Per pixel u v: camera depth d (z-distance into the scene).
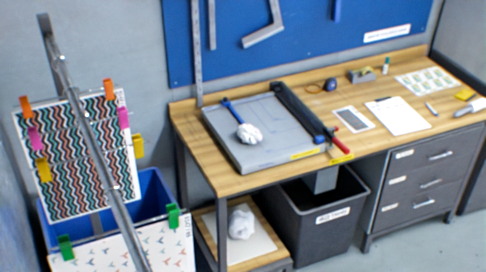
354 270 3.117
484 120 2.829
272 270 2.913
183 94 2.723
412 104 2.828
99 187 1.676
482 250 3.237
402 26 3.017
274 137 2.518
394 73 3.058
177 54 2.545
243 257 2.935
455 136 2.796
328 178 2.718
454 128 2.764
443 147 2.816
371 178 2.886
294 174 2.447
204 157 2.493
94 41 2.353
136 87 2.586
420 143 2.729
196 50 2.535
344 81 2.990
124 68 2.495
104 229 2.922
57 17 2.222
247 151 2.440
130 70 2.515
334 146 2.561
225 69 2.712
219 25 2.538
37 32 2.227
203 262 3.152
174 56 2.545
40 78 2.360
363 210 3.058
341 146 2.392
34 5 2.154
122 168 1.665
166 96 2.689
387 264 3.152
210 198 3.295
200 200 3.270
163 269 1.215
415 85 2.964
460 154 2.925
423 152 2.770
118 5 2.294
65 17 2.235
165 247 1.169
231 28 2.575
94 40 2.350
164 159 2.946
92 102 1.475
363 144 2.574
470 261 3.173
